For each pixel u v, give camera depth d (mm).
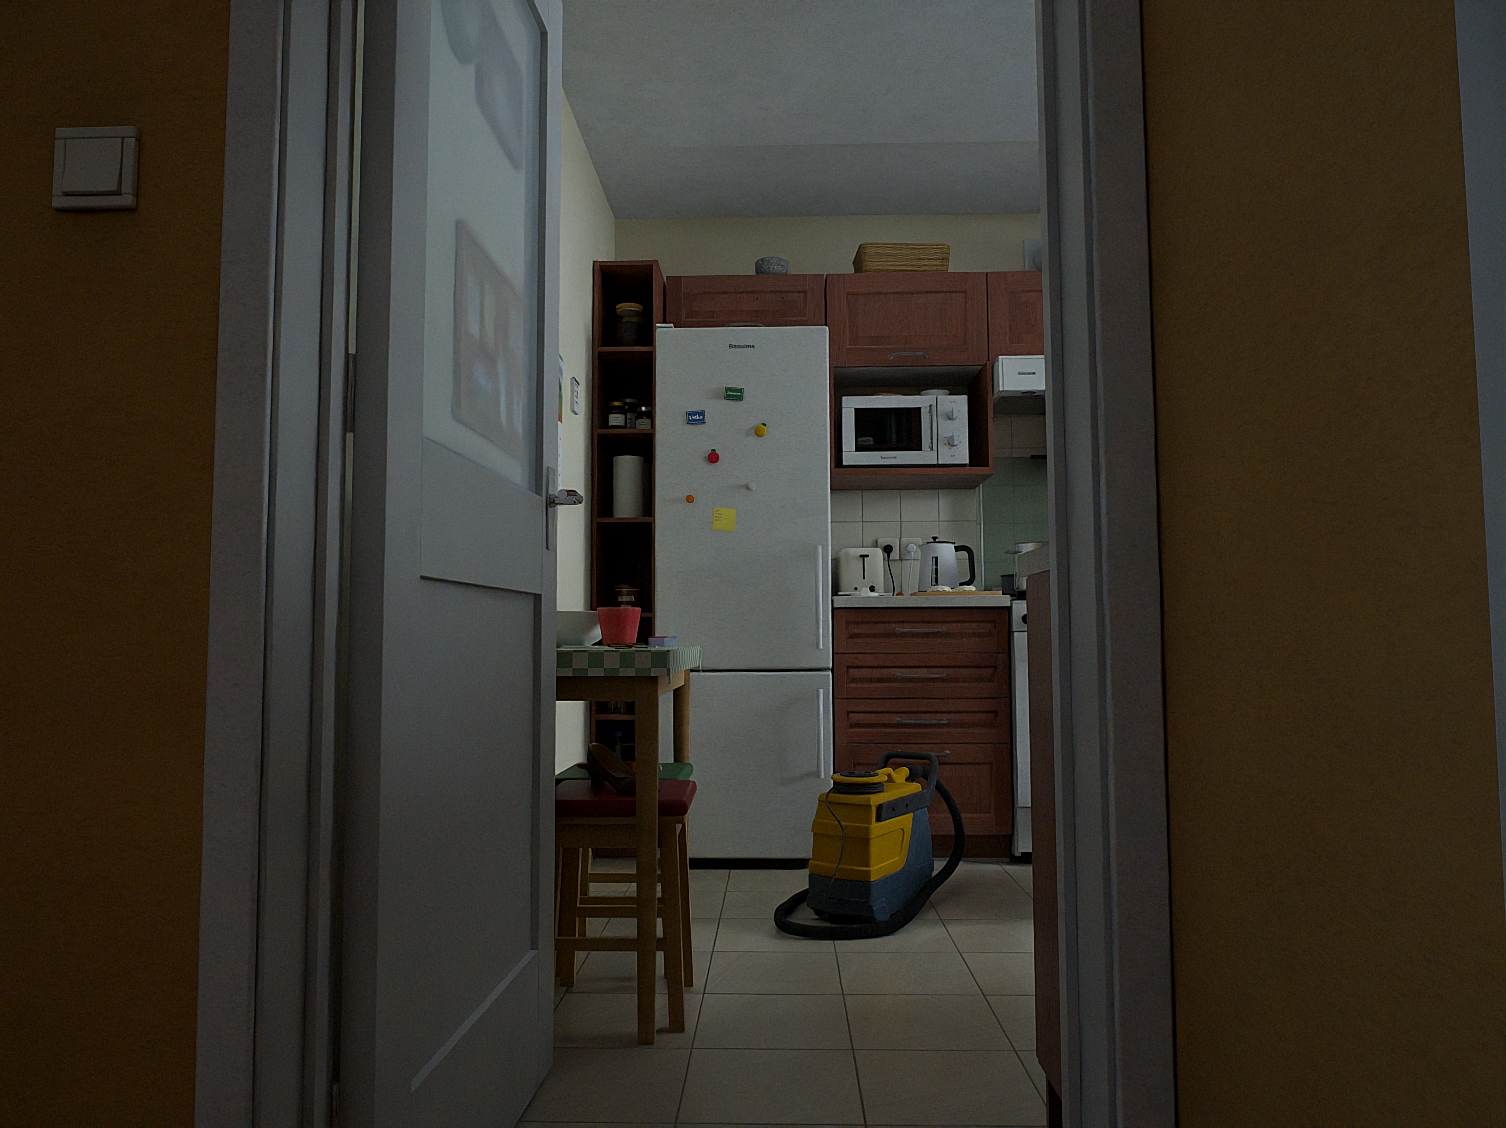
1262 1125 766
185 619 997
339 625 1147
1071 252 1045
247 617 983
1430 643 565
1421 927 574
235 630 983
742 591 3510
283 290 1021
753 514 3528
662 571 3523
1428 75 562
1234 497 810
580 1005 2193
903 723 3558
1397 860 597
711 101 3365
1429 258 563
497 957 1599
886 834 2846
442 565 1342
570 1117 1680
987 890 3169
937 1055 1923
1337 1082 662
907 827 2944
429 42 1308
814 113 3445
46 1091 970
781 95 3329
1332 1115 668
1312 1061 693
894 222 4277
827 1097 1749
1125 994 936
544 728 1834
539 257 1870
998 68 3174
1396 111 592
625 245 4303
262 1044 969
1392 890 602
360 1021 1127
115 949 977
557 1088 1789
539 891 1791
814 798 3455
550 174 1909
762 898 3086
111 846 984
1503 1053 508
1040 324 3894
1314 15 682
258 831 977
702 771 3472
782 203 4164
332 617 1101
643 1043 1980
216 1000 959
